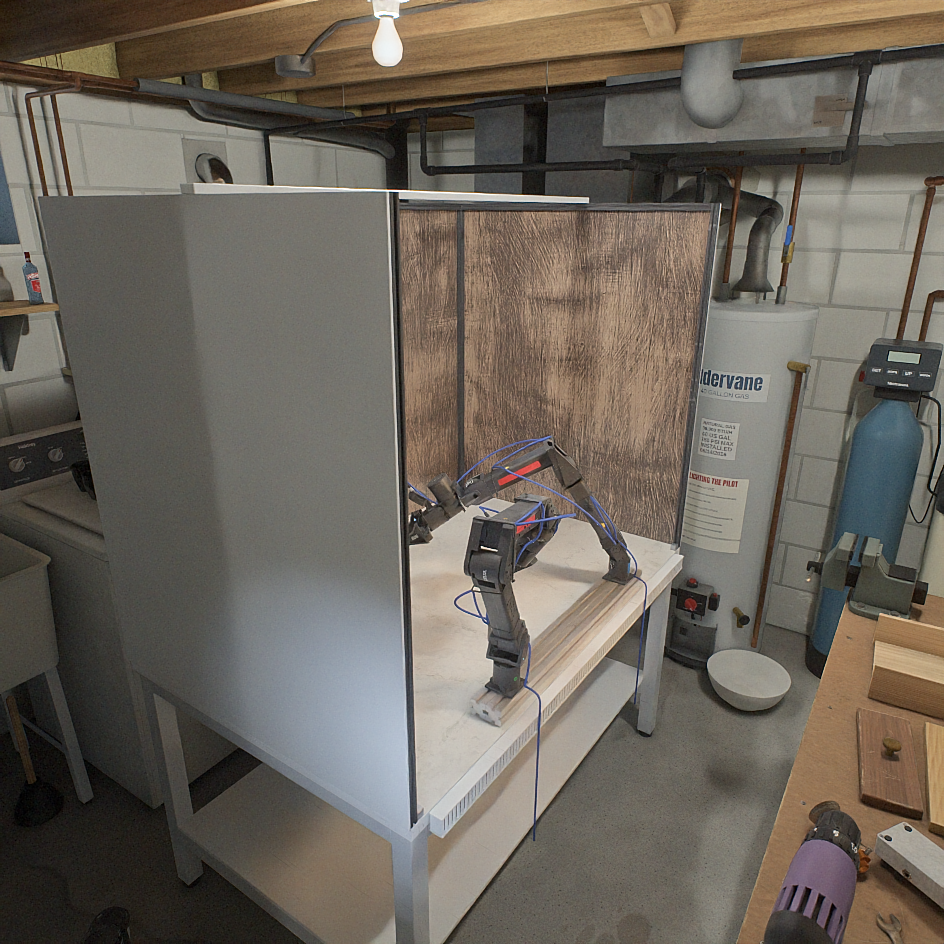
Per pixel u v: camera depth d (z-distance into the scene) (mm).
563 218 2220
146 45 2287
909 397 2455
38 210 2301
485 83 2544
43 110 2257
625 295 2176
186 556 1418
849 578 1698
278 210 998
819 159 1850
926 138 1942
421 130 2475
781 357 2440
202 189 1109
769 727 2591
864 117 1871
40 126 2259
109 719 2173
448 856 1792
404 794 1223
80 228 1301
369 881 1724
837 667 1474
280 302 1050
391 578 1083
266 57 2032
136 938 1833
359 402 1014
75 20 1828
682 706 2700
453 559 2222
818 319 2778
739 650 2834
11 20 1977
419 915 1366
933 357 2341
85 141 2380
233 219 1057
